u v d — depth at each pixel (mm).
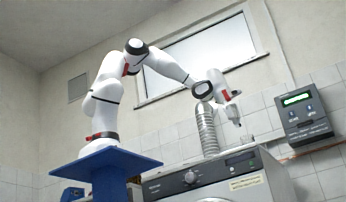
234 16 2817
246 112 2419
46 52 3353
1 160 2854
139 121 2820
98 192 1525
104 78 1807
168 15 3054
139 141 2747
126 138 2823
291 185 2029
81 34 3214
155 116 2764
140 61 1944
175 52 2970
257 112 2382
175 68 1965
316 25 2403
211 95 1960
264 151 1741
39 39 3188
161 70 1951
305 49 2382
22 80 3360
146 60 1968
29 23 3004
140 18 3150
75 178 1637
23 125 3177
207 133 2340
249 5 2706
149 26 3115
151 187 1831
